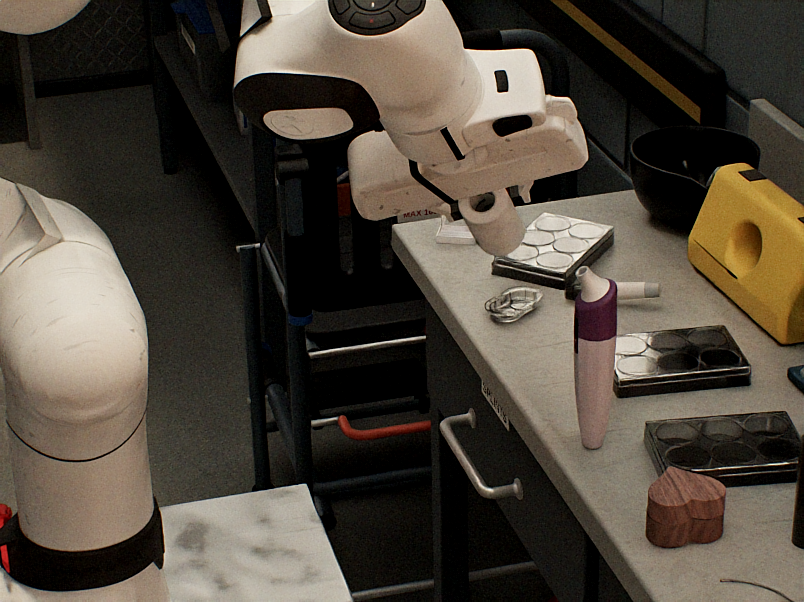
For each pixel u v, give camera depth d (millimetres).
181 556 1704
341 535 2964
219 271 3837
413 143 1445
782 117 2043
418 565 2886
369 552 2920
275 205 3183
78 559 1470
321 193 2400
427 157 1462
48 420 1367
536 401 1676
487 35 2350
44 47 4730
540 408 1665
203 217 4082
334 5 1343
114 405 1349
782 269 1748
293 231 2356
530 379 1713
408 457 3170
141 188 4233
